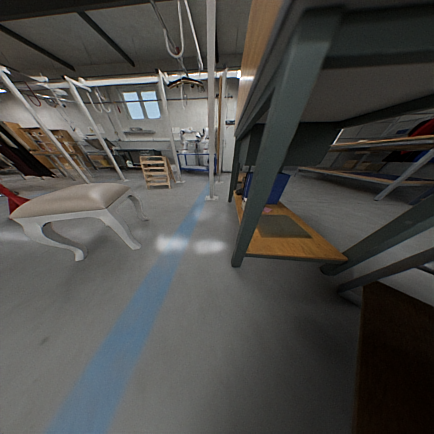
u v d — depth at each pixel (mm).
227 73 1585
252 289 498
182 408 264
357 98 325
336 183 2386
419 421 190
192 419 253
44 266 601
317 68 151
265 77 237
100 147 4090
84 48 2480
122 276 552
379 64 160
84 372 308
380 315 317
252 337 367
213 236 824
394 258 648
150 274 561
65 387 288
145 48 2480
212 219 1043
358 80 247
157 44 2391
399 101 343
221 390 284
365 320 307
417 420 191
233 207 1284
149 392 282
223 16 1909
